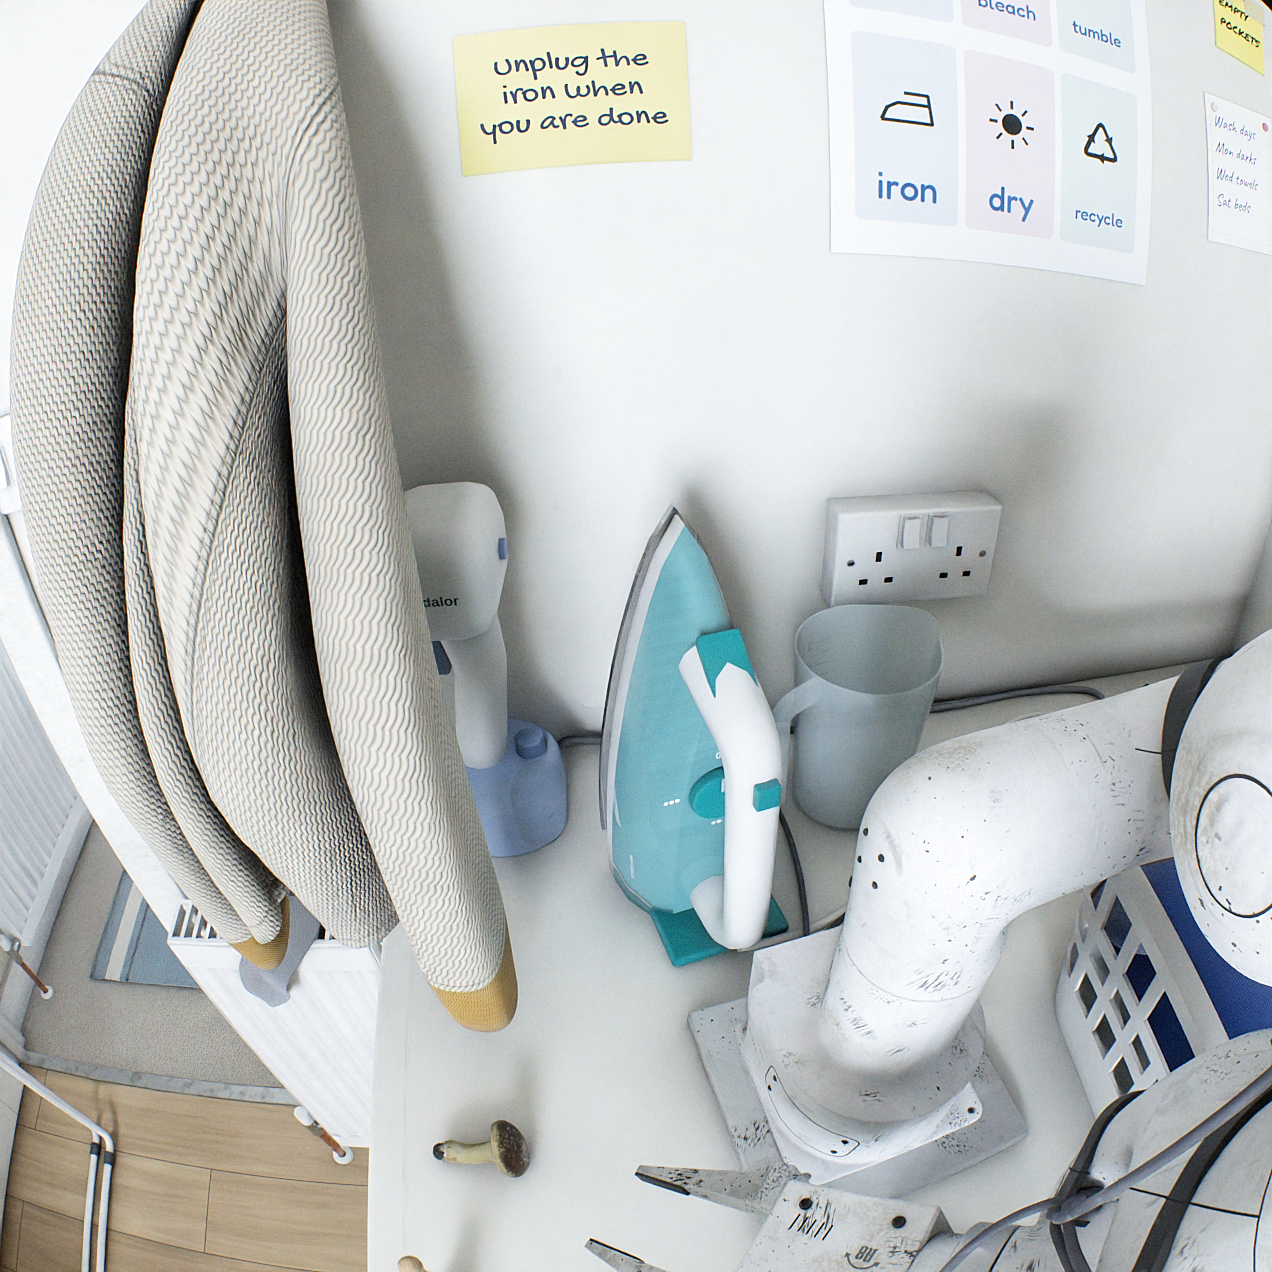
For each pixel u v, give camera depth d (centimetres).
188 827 38.3
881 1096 37.7
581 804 69.3
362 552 34.1
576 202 49.1
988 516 62.6
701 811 51.8
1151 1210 14.3
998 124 46.3
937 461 62.7
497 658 57.6
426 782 37.6
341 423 32.9
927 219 50.9
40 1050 127.5
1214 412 61.2
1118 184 48.6
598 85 44.2
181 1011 142.4
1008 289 54.3
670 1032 51.3
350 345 32.7
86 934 156.3
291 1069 92.7
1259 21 36.0
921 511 61.9
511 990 48.7
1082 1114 41.3
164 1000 144.1
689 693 48.2
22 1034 129.6
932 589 66.2
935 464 62.8
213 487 31.6
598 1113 46.5
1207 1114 15.7
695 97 45.3
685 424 59.3
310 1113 102.1
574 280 52.3
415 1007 53.3
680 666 47.4
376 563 34.5
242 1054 135.6
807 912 57.7
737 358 56.7
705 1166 42.9
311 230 30.8
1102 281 53.8
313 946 75.9
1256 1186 9.9
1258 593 72.8
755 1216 39.6
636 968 55.8
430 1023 52.2
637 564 65.7
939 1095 37.2
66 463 31.4
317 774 37.9
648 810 54.0
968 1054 39.0
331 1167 117.2
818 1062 39.9
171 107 28.3
